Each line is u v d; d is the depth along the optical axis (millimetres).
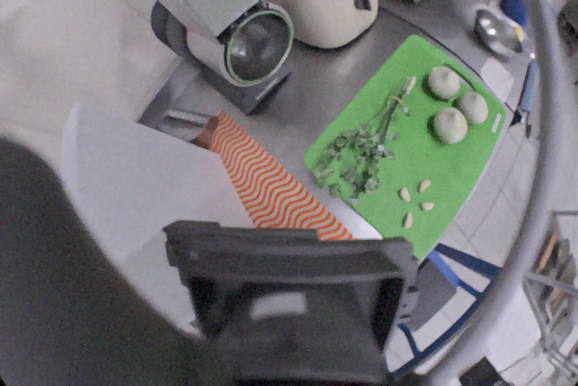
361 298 82
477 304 284
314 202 348
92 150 126
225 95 377
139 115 403
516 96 241
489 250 890
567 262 389
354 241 82
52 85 171
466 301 897
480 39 262
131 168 169
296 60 381
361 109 329
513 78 240
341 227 333
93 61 227
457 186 276
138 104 401
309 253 80
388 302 72
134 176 169
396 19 330
